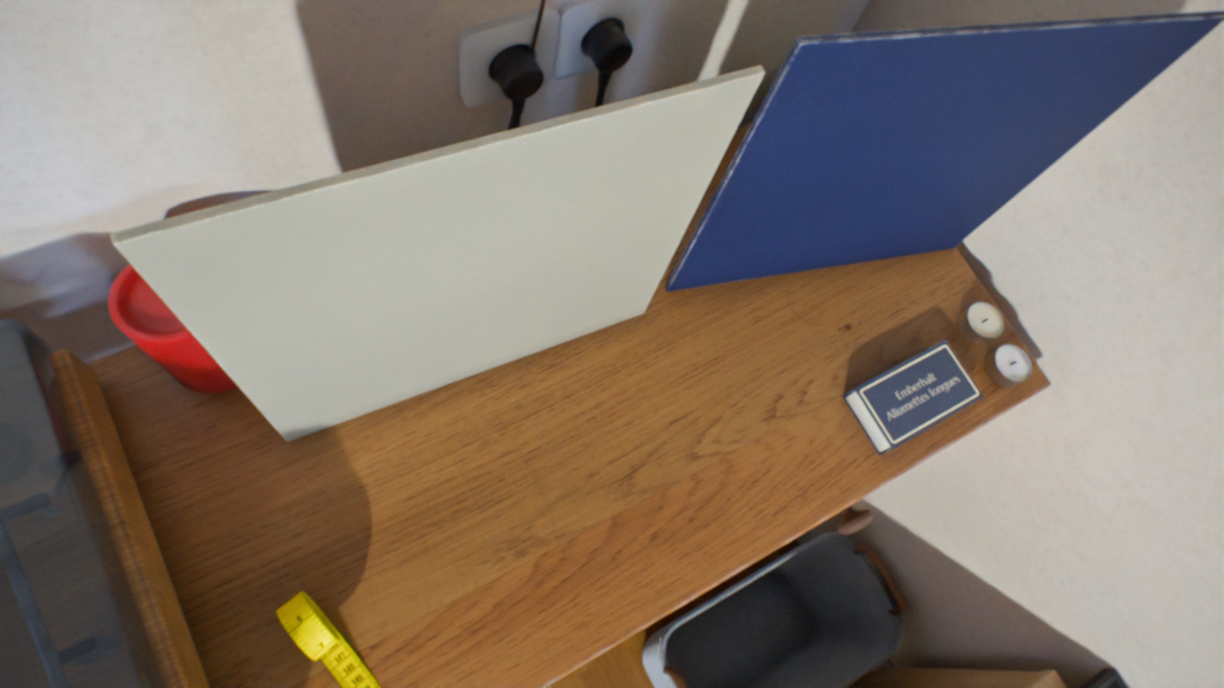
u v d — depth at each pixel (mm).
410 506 594
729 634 1363
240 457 583
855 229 676
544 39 585
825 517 655
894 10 777
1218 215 587
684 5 650
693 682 1322
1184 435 684
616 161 421
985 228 785
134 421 578
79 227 532
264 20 459
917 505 1083
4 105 424
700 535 629
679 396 670
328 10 475
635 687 1306
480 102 614
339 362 502
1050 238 723
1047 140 604
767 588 1406
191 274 346
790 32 777
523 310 559
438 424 621
